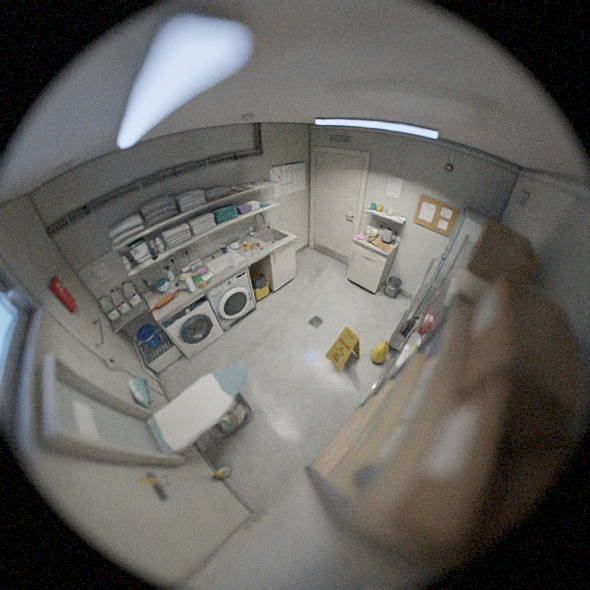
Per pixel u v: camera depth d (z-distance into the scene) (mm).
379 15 93
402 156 2034
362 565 102
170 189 1767
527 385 226
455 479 179
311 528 209
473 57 108
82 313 1157
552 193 534
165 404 1790
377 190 2582
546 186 604
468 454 197
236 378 1415
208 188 2103
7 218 415
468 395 362
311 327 2815
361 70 309
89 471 364
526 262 558
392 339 2309
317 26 140
